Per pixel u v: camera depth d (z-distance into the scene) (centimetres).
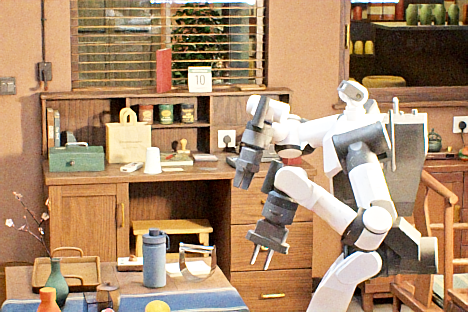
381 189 312.0
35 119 565.1
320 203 307.8
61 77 563.9
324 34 587.3
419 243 343.8
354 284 346.2
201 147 583.6
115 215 522.7
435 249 343.1
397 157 334.9
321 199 307.9
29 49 558.2
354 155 317.8
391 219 305.2
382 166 332.4
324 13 585.2
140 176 520.1
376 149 320.0
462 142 614.0
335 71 592.2
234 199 532.1
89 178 515.4
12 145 565.1
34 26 556.6
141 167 538.0
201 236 554.1
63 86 564.9
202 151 580.3
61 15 558.3
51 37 559.3
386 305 591.1
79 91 565.3
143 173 524.0
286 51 584.8
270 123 353.0
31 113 564.1
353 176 316.2
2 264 567.4
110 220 522.6
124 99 564.5
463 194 575.4
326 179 602.1
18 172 568.2
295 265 544.3
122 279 379.4
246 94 568.5
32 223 574.4
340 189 339.1
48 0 555.7
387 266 345.6
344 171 325.9
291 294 546.7
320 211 308.2
